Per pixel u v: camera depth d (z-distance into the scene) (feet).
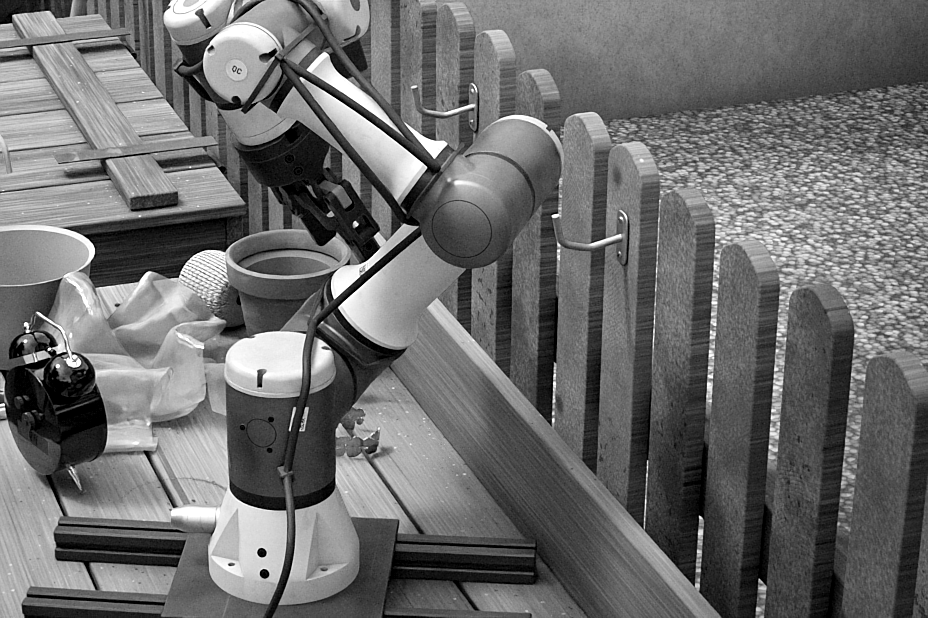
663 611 5.870
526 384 7.705
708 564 6.455
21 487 7.171
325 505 6.299
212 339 8.165
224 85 5.956
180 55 12.052
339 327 6.442
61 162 9.519
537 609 6.446
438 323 7.355
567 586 6.514
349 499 7.067
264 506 6.253
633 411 6.873
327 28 6.086
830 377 5.644
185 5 6.403
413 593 6.544
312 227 6.956
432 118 8.444
